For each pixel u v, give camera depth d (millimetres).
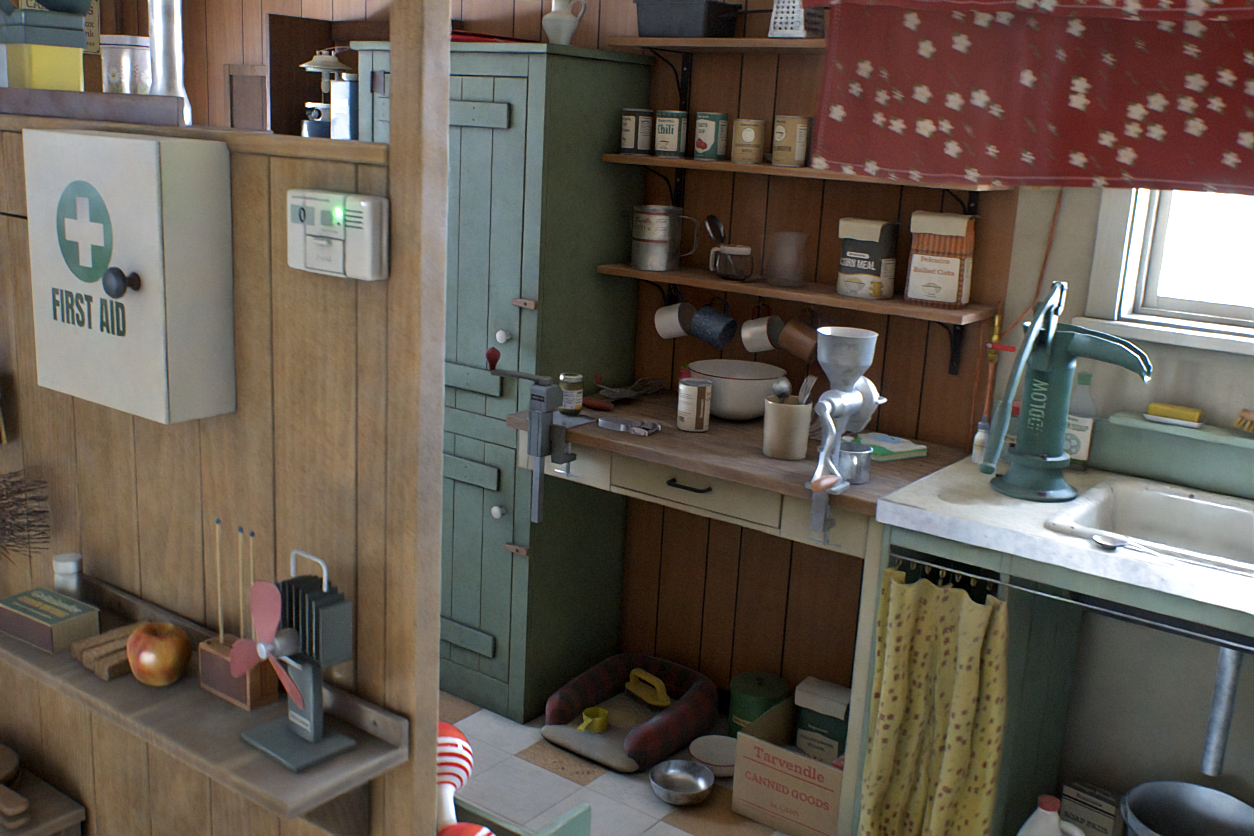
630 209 3287
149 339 1333
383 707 1344
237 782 1236
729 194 3172
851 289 2837
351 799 1349
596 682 3348
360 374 1278
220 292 1367
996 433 2257
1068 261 2694
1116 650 2768
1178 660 2691
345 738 1309
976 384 2830
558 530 3289
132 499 1573
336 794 1242
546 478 3206
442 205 1212
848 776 2658
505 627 3299
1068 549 2183
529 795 2979
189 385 1356
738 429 2973
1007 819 2579
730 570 3359
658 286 3257
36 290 1455
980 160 1049
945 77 1039
